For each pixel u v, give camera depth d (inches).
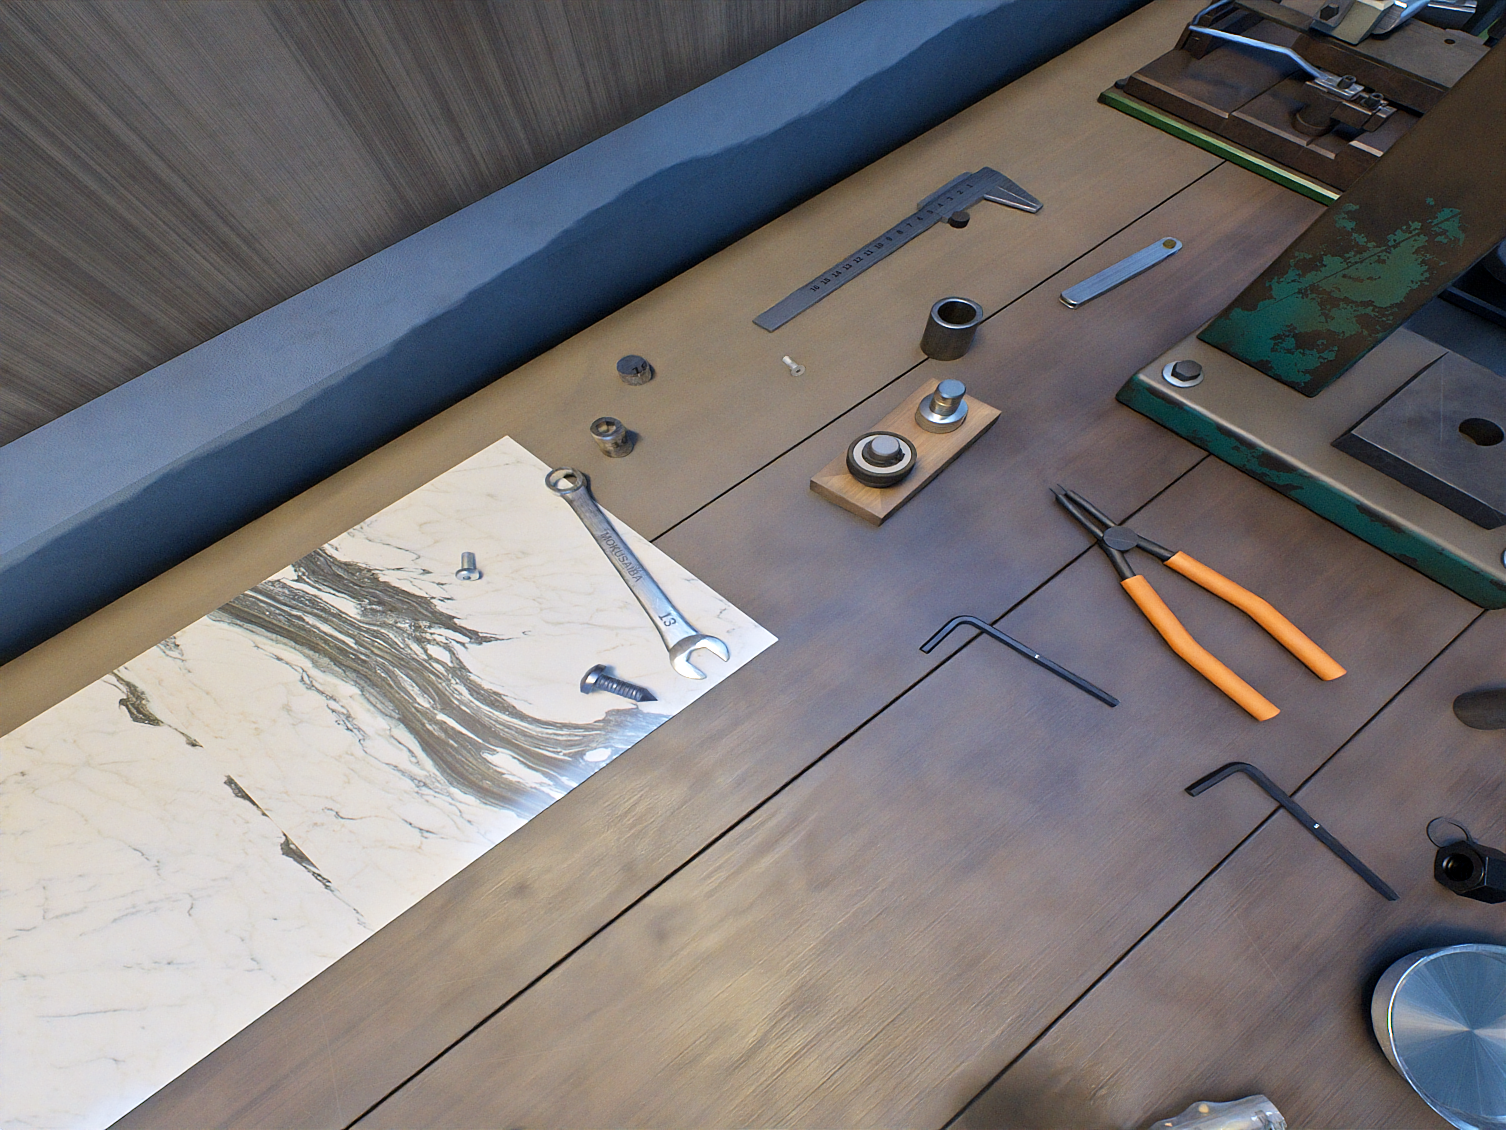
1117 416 17.47
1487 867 12.73
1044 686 15.09
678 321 18.78
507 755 14.66
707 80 14.06
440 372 17.48
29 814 14.42
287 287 12.14
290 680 15.32
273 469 16.66
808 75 17.18
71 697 15.28
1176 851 13.88
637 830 14.21
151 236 10.29
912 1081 12.60
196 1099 12.71
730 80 15.88
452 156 12.09
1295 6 22.87
